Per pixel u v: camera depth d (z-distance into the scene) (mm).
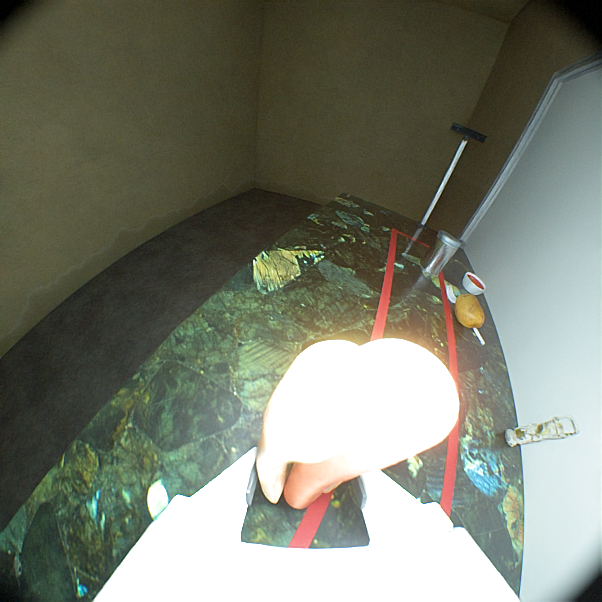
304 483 60
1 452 355
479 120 982
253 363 312
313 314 396
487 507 161
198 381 277
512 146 602
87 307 1065
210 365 298
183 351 305
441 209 1579
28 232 666
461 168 1265
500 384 321
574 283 219
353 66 1281
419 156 1697
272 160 2515
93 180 936
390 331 392
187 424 232
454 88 1034
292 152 2321
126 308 1123
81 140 716
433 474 208
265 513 172
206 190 2090
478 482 191
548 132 286
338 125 1842
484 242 646
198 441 220
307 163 2362
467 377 330
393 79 1236
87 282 1216
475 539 132
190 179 1791
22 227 621
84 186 896
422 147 1612
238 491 58
